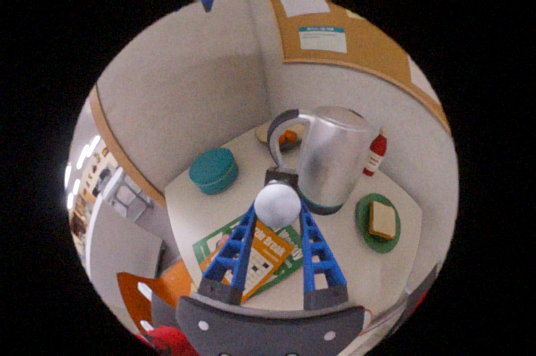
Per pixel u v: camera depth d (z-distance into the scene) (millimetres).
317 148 190
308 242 76
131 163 322
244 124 664
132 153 315
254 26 233
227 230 318
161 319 101
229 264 71
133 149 311
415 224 174
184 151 517
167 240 1068
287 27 181
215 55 302
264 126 555
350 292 161
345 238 252
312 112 178
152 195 474
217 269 69
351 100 311
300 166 266
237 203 372
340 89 313
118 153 245
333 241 256
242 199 379
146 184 425
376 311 82
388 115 217
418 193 208
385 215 222
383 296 104
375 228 212
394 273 131
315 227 87
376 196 281
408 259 125
